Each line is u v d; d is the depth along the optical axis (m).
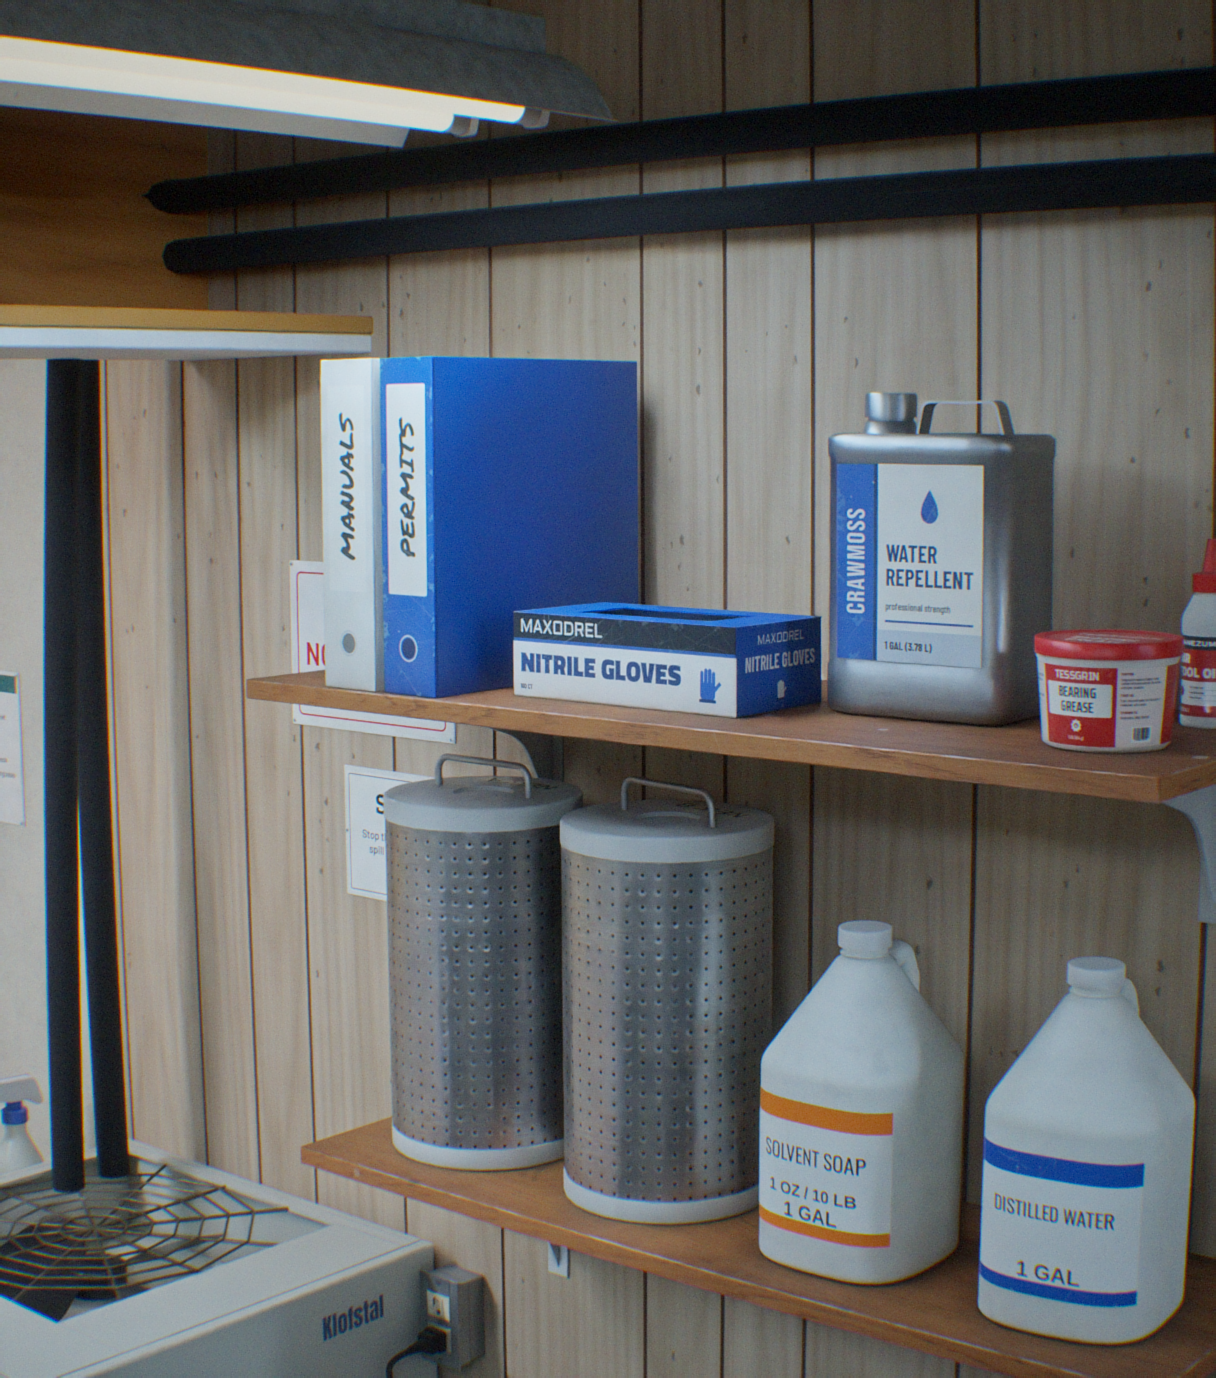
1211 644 1.690
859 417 1.993
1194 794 1.750
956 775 1.577
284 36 1.592
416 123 1.907
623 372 2.093
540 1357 2.364
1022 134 1.857
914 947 2.005
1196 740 1.639
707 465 2.109
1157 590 1.817
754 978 1.955
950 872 1.974
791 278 2.027
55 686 2.476
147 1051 2.766
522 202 2.230
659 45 2.099
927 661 1.740
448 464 1.910
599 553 2.083
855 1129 1.778
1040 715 1.786
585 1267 2.307
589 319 2.187
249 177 2.396
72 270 2.401
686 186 2.095
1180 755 1.567
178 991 2.711
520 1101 2.088
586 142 2.081
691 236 2.096
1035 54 1.841
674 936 1.912
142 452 2.660
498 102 1.744
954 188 1.828
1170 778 1.486
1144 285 1.798
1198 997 1.824
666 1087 1.928
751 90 2.035
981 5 1.870
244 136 2.494
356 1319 2.335
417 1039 2.097
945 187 1.834
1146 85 1.707
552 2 2.181
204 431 2.581
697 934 1.915
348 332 2.358
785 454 2.050
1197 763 1.529
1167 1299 1.685
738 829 1.939
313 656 2.487
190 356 2.437
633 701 1.846
